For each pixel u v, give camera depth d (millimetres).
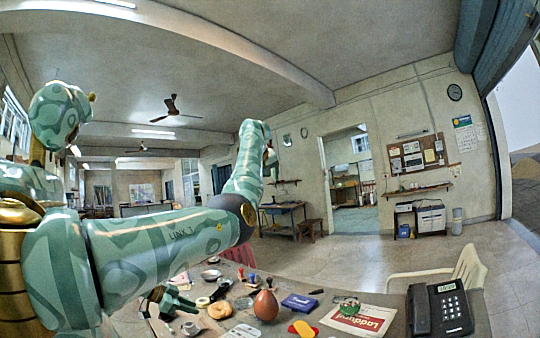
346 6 1586
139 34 1252
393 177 2973
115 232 120
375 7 1534
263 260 2995
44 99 150
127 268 108
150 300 364
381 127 3146
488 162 1658
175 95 3110
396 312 357
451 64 2036
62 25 704
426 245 1966
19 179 78
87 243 94
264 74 2385
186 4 1389
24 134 1368
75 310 51
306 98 3309
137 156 5938
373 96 3232
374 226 3650
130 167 8249
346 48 2386
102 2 843
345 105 3657
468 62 1532
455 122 2127
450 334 153
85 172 8308
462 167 2044
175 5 1360
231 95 3583
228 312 519
